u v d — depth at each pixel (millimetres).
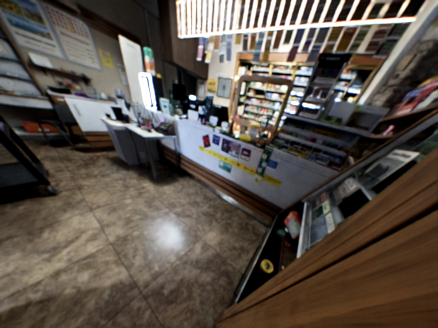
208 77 2870
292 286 142
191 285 929
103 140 2245
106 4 2301
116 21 2489
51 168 1642
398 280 54
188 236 1275
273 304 162
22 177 1183
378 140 1331
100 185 1590
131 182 1789
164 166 2439
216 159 1661
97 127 2111
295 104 2213
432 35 924
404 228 64
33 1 1794
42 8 1866
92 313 699
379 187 639
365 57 1504
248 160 1373
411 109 918
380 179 602
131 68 2056
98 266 888
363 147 1462
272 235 1079
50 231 1002
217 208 1748
